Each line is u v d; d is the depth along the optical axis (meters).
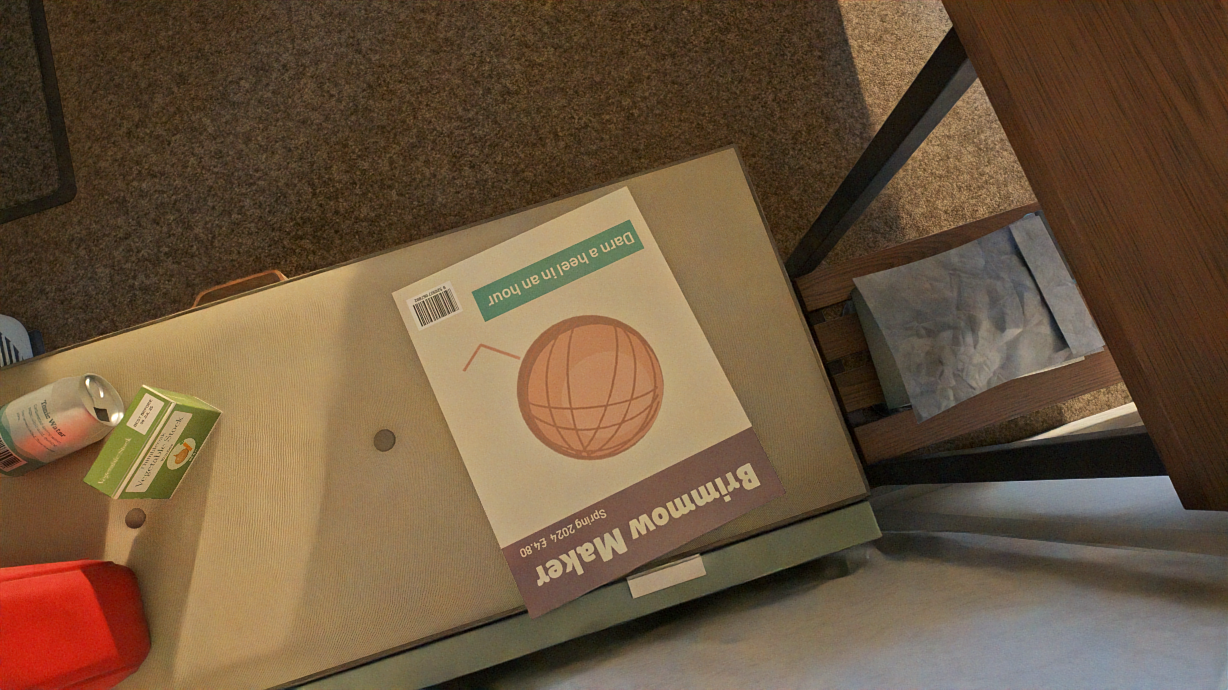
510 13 1.153
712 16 1.143
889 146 0.547
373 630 0.512
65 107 1.134
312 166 1.103
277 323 0.560
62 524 0.531
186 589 0.519
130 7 1.171
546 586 0.511
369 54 1.142
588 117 1.110
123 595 0.488
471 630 0.537
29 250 1.084
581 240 0.566
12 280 1.074
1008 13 0.358
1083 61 0.322
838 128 1.097
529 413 0.538
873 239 1.059
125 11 1.169
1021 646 0.303
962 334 0.738
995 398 0.824
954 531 0.482
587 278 0.560
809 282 0.859
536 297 0.557
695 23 1.141
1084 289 0.366
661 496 0.523
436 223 1.079
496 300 0.557
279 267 1.070
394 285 0.565
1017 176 1.075
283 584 0.519
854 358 1.022
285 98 1.129
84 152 1.117
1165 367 0.330
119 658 0.468
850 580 0.534
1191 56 0.271
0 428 0.492
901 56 1.121
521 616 0.537
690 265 0.563
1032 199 1.067
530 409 0.539
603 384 0.542
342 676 0.531
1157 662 0.248
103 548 0.528
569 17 1.148
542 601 0.509
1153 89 0.291
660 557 0.524
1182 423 0.330
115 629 0.470
